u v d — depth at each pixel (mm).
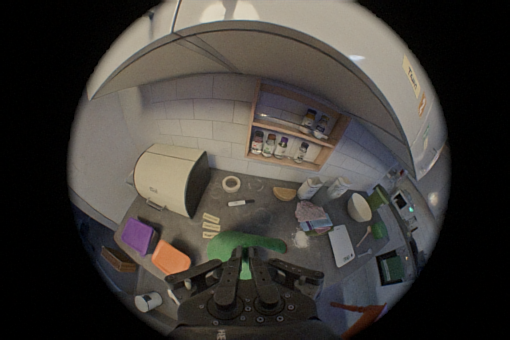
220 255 138
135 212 228
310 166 473
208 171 470
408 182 523
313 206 495
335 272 224
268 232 369
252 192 511
